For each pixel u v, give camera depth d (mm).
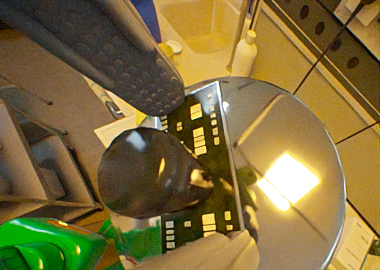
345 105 491
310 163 53
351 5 354
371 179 562
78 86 1461
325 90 510
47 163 1095
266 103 62
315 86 527
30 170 776
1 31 1437
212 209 60
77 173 1103
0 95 1281
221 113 67
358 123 492
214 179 63
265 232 54
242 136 64
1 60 1363
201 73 716
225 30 1057
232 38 1051
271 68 613
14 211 716
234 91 69
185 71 696
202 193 53
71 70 1490
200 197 53
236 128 65
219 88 71
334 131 565
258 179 58
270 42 557
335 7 384
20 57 1410
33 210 722
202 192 52
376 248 589
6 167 756
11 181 745
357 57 404
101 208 1179
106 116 1442
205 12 954
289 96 60
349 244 554
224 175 61
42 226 491
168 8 821
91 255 515
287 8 459
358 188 623
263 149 59
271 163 57
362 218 697
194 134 70
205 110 71
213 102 70
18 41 1448
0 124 802
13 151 782
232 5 929
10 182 743
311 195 51
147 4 498
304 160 54
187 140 71
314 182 51
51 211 1022
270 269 51
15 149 786
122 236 77
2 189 702
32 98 1334
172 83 65
